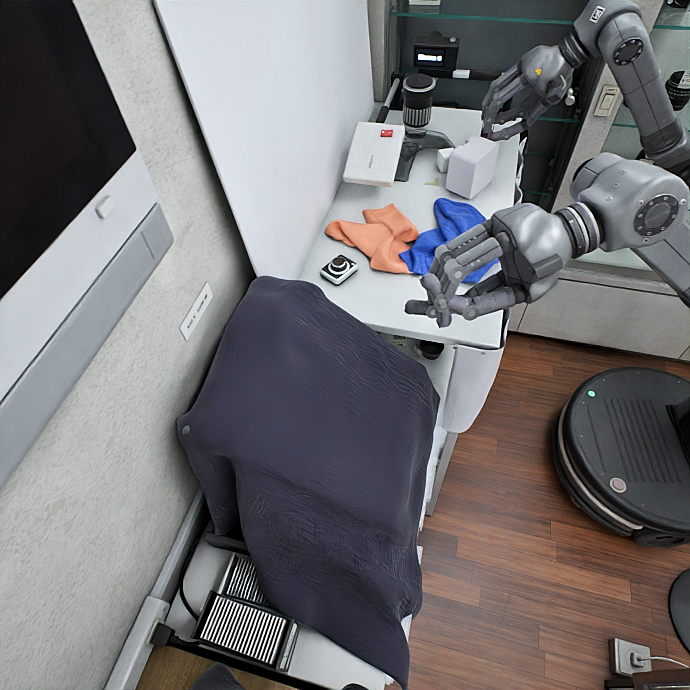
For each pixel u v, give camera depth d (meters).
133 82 0.480
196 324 0.689
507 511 1.717
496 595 1.561
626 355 2.088
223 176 0.642
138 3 0.467
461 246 0.565
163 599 0.749
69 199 0.305
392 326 0.875
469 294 0.610
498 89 0.999
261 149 0.735
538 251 0.521
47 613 0.500
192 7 0.535
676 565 1.589
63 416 0.470
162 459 0.668
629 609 1.520
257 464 0.615
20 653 0.473
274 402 0.655
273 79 0.742
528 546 1.645
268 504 0.643
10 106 0.255
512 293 0.558
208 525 0.820
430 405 0.863
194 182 0.619
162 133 0.539
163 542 0.715
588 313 1.909
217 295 0.738
